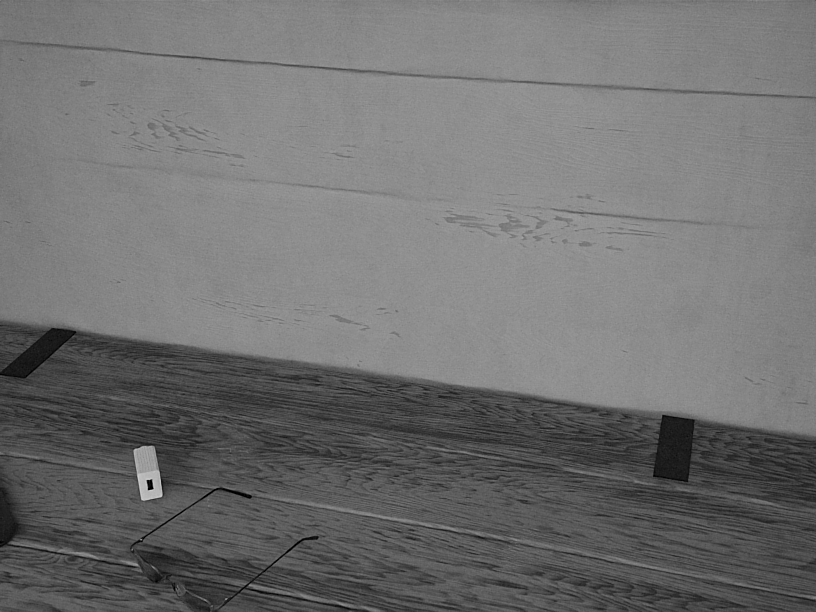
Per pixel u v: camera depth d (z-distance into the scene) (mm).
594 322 1264
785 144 1118
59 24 1281
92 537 1103
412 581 1038
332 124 1247
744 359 1246
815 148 1112
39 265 1472
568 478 1168
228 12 1216
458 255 1280
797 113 1104
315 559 1066
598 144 1170
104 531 1110
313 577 1045
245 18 1213
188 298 1426
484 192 1226
